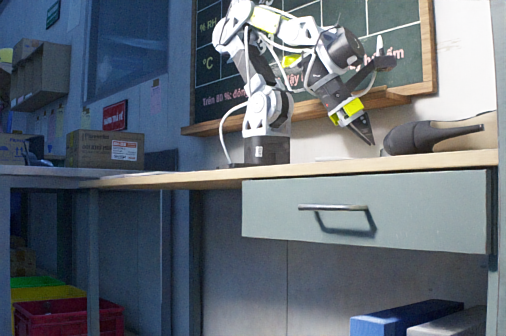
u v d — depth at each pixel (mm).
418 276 1173
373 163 734
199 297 1841
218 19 1804
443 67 1132
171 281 2034
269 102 1042
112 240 2478
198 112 1885
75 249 2877
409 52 1188
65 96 3088
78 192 2776
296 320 1483
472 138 740
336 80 972
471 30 1076
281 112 1047
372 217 728
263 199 914
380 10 1255
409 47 1188
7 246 1629
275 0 1568
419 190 669
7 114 4316
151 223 2171
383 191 715
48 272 3153
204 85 1860
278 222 882
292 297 1499
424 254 1162
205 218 1857
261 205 918
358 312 1307
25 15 4020
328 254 1395
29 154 2018
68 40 3099
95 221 1615
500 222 424
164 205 1993
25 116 3821
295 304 1488
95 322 1602
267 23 1045
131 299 2308
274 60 1565
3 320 1608
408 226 681
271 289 1571
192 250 1835
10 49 3754
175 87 2047
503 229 421
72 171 1754
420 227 666
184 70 1998
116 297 2435
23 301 1999
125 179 1359
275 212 889
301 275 1473
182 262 1972
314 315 1428
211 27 1837
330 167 799
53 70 2976
